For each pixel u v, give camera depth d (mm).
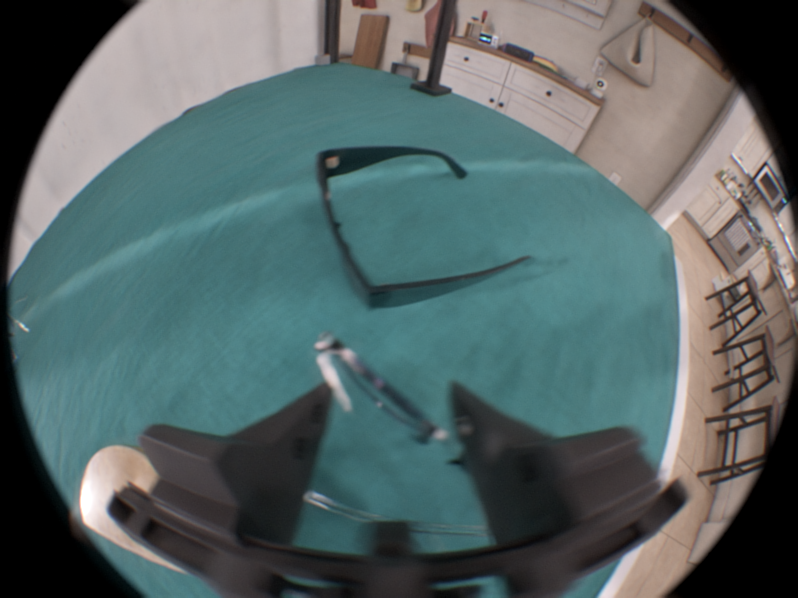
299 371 146
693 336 1237
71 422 80
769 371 538
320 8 363
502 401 152
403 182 242
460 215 228
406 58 1530
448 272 195
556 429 144
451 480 126
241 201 209
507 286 196
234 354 144
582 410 152
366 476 122
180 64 250
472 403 94
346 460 125
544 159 323
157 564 56
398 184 239
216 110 324
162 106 280
